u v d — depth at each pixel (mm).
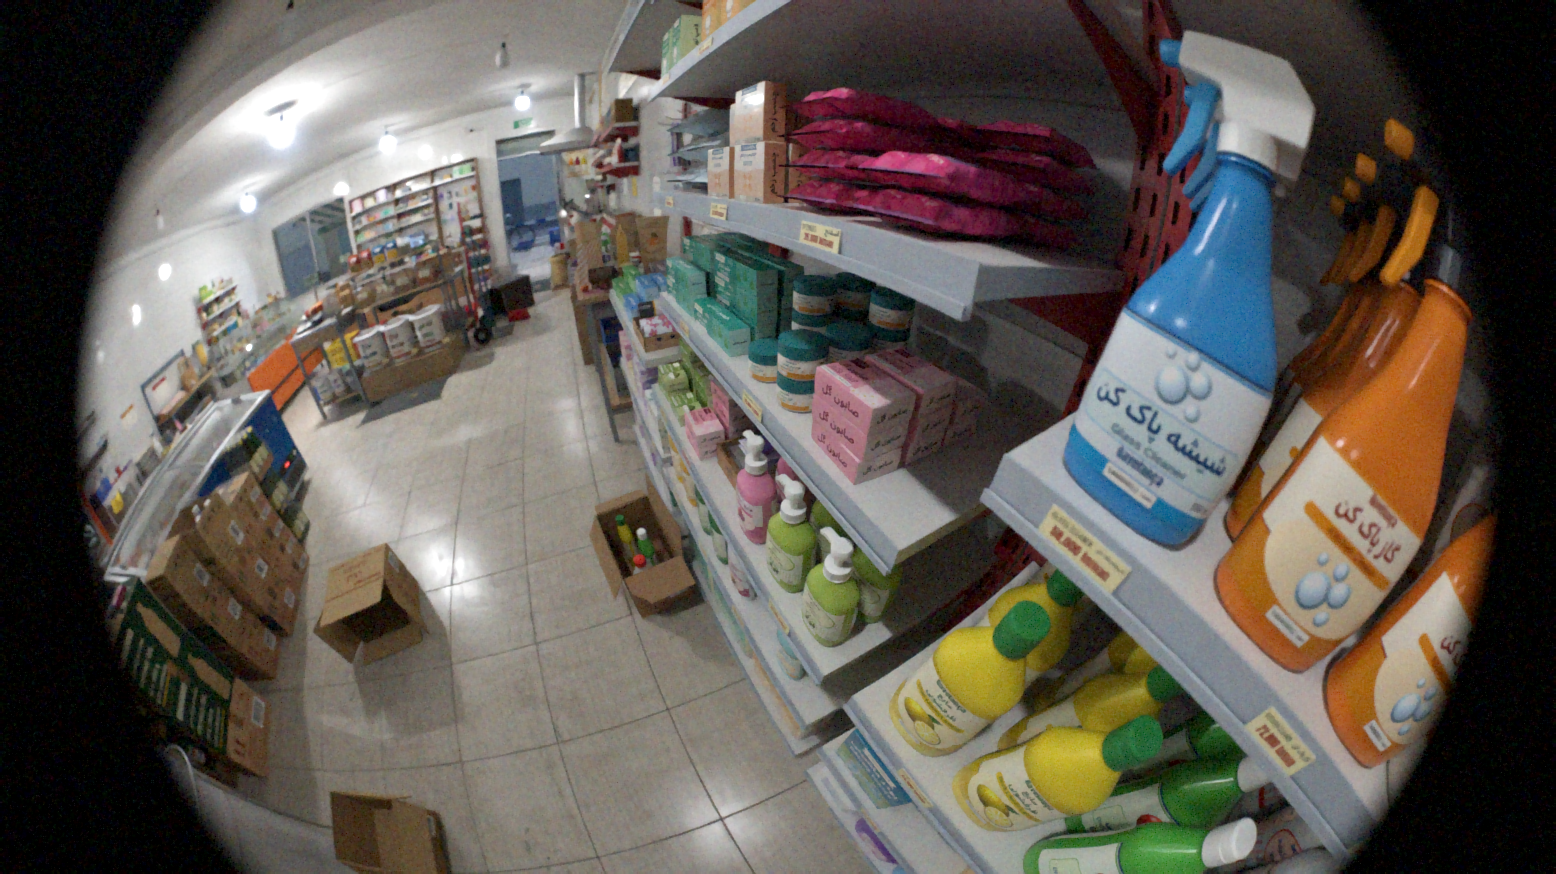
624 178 3012
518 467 1952
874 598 489
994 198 264
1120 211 338
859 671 736
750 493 589
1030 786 191
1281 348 203
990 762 253
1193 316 119
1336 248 107
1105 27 151
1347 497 52
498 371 2873
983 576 665
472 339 3474
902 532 364
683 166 1524
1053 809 168
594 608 1343
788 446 495
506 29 1772
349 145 2527
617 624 1302
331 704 622
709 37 384
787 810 816
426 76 1955
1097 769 148
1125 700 192
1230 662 95
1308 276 151
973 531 710
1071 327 331
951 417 450
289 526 1076
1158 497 150
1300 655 63
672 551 1447
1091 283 295
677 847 686
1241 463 113
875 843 567
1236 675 90
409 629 1050
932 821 282
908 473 433
